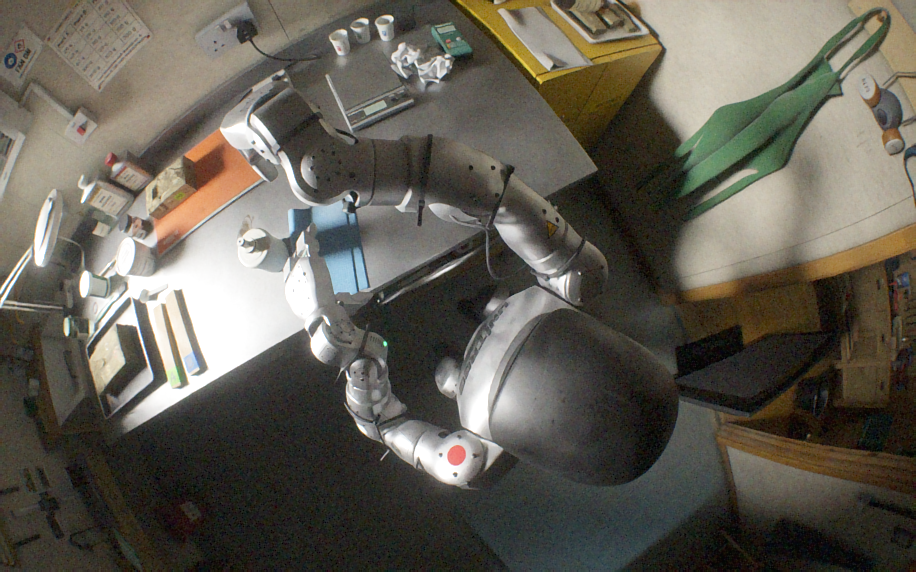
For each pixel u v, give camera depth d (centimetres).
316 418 138.2
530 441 16.3
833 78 20.2
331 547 124.4
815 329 139.6
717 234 93.7
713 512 120.9
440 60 63.5
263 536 124.0
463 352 143.8
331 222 61.0
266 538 123.8
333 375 142.0
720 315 144.5
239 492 129.1
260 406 138.8
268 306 58.2
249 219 61.6
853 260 35.9
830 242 45.2
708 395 92.9
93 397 52.9
